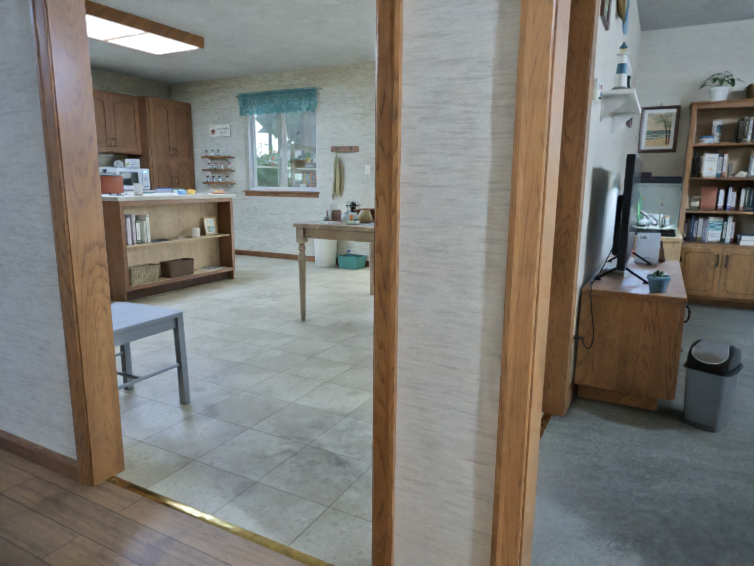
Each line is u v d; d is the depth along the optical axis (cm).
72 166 166.2
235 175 742.0
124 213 468.8
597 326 253.4
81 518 166.2
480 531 114.7
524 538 112.1
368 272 621.9
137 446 211.3
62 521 164.6
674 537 159.7
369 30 490.6
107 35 478.8
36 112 165.5
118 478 188.2
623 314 247.1
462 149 103.2
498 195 101.3
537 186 96.9
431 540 121.1
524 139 96.3
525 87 94.7
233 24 475.6
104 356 182.3
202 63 635.5
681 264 465.3
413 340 115.0
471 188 103.6
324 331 375.7
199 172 773.4
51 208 167.4
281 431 225.1
